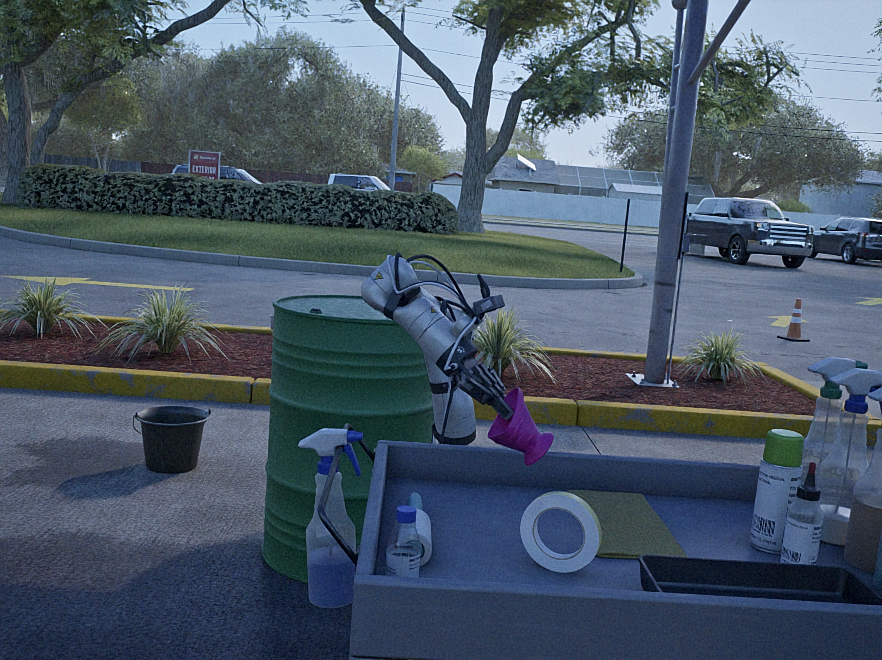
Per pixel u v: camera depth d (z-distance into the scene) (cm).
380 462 152.8
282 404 280.2
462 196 2388.8
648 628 108.2
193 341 629.1
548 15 2271.6
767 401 575.5
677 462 167.6
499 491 163.3
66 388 499.1
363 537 119.5
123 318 685.4
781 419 514.1
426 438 289.3
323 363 269.8
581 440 479.5
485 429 487.1
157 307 583.6
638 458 167.6
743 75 2216.9
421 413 283.4
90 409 465.9
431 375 187.4
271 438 289.6
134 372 503.3
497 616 107.4
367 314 283.3
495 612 107.3
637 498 163.2
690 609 107.9
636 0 2294.8
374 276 155.3
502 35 2433.2
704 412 513.6
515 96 2348.5
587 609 107.5
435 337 151.0
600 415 510.1
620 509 156.9
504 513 152.0
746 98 2047.0
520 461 166.5
